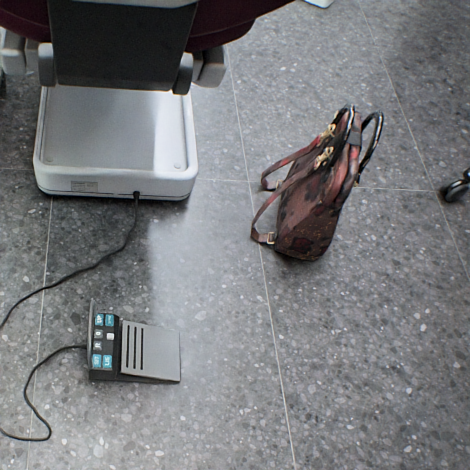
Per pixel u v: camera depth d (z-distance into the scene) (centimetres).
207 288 124.6
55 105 141.1
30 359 112.1
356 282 128.6
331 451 106.6
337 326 121.8
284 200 128.4
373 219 139.6
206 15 69.6
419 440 109.2
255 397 111.4
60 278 123.0
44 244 127.7
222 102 159.4
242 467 103.7
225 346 117.1
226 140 151.0
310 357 117.2
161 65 75.5
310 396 112.4
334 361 117.1
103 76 78.8
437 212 142.5
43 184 131.0
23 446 102.7
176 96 146.5
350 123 103.5
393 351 119.5
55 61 75.5
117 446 104.0
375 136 103.2
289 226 121.5
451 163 152.9
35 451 102.3
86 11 64.8
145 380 110.6
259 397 111.4
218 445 105.6
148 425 106.6
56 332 115.8
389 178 147.9
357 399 112.8
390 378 116.0
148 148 135.3
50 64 79.3
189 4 63.3
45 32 82.3
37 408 106.7
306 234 119.2
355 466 105.4
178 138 138.0
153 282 124.3
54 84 82.5
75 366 112.0
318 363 116.6
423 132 159.0
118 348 113.9
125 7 63.9
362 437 108.6
